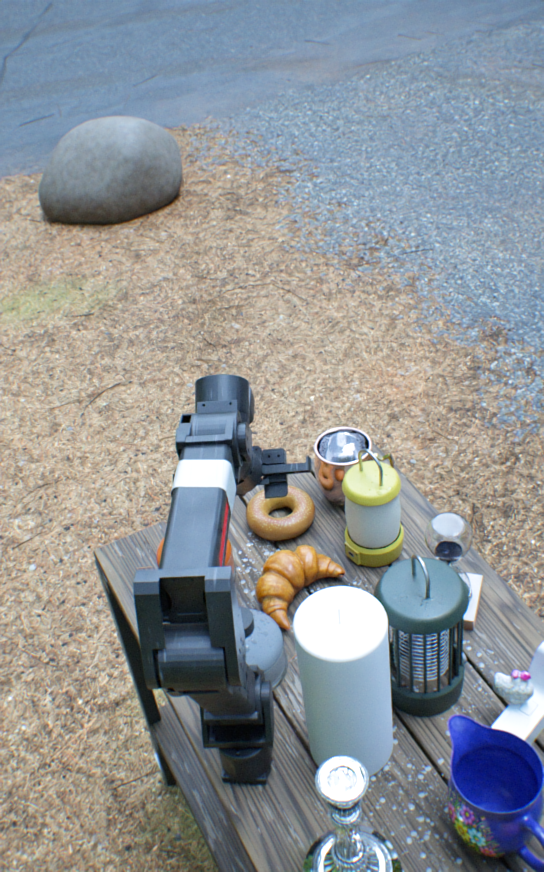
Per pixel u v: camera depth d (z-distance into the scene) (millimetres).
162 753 1817
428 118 4017
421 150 3806
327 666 1037
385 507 1355
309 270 3231
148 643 880
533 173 3574
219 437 1027
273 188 3694
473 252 3212
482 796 1132
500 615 1335
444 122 3974
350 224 3431
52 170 3582
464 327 2905
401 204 3501
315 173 3751
